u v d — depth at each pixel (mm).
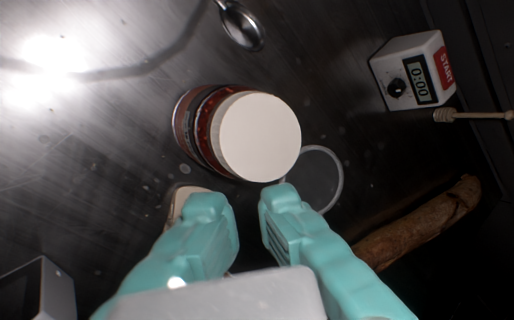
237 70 348
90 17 283
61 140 290
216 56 335
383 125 473
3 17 262
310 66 391
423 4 478
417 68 396
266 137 265
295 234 135
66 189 299
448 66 399
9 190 283
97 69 291
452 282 1310
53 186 294
